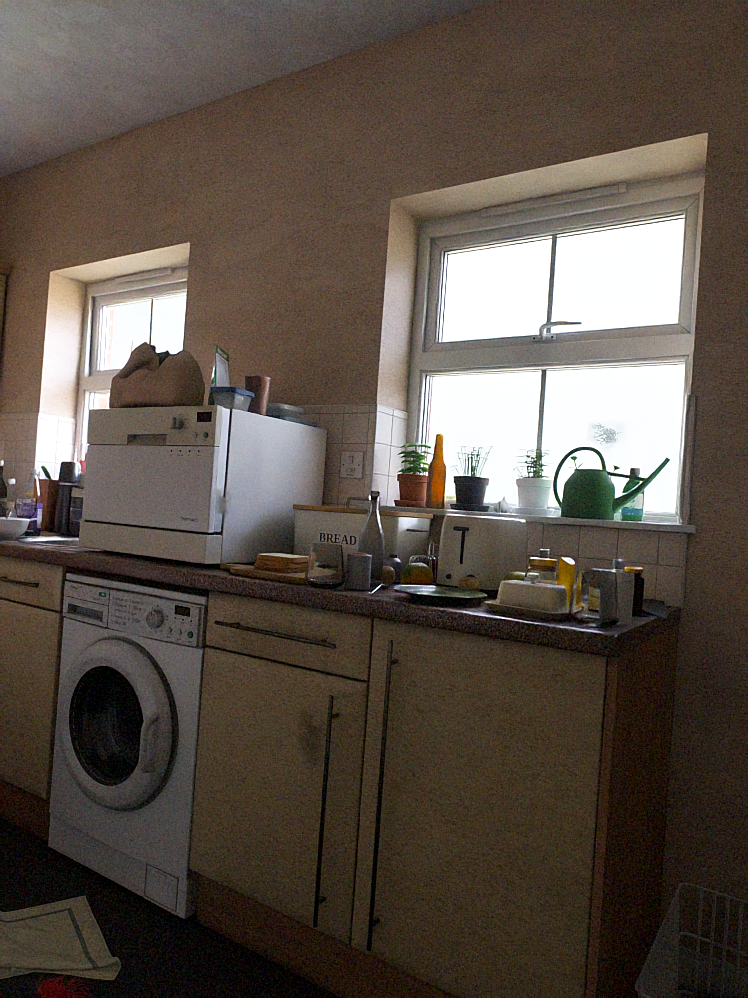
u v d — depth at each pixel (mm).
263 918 1721
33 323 3355
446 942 1403
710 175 1772
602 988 1288
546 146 2009
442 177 2188
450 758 1417
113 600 1997
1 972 1598
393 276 2325
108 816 1974
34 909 1845
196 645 1819
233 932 1770
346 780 1549
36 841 2203
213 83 2641
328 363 2394
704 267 1769
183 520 1951
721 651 1708
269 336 2544
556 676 1309
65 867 2063
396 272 2339
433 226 2416
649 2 1873
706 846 1706
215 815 1754
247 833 1696
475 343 2334
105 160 3113
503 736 1359
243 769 1712
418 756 1456
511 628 1329
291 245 2507
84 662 1991
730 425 1721
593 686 1273
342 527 1997
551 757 1307
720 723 1702
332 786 1569
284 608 1670
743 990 1638
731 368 1725
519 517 1970
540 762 1318
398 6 2172
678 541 1765
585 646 1253
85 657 1991
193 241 2783
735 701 1687
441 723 1432
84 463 3318
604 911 1270
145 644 1926
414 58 2264
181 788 1839
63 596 2158
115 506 2112
